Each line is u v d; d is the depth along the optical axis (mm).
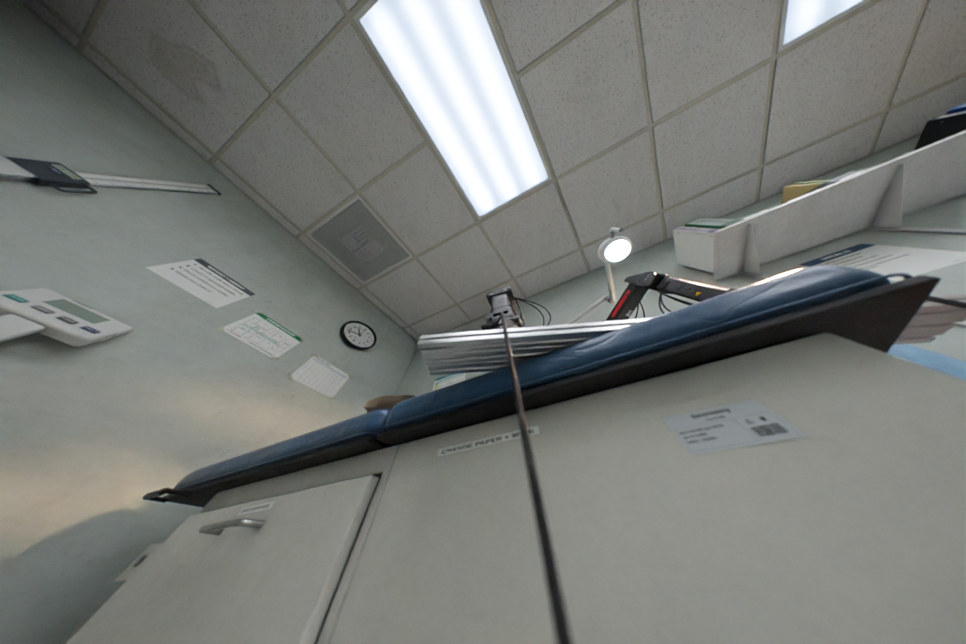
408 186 1473
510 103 1230
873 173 832
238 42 1086
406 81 1175
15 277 673
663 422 217
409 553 226
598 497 193
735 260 1046
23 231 724
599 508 187
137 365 780
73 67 1055
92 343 727
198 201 1226
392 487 303
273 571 266
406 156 1378
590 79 1173
